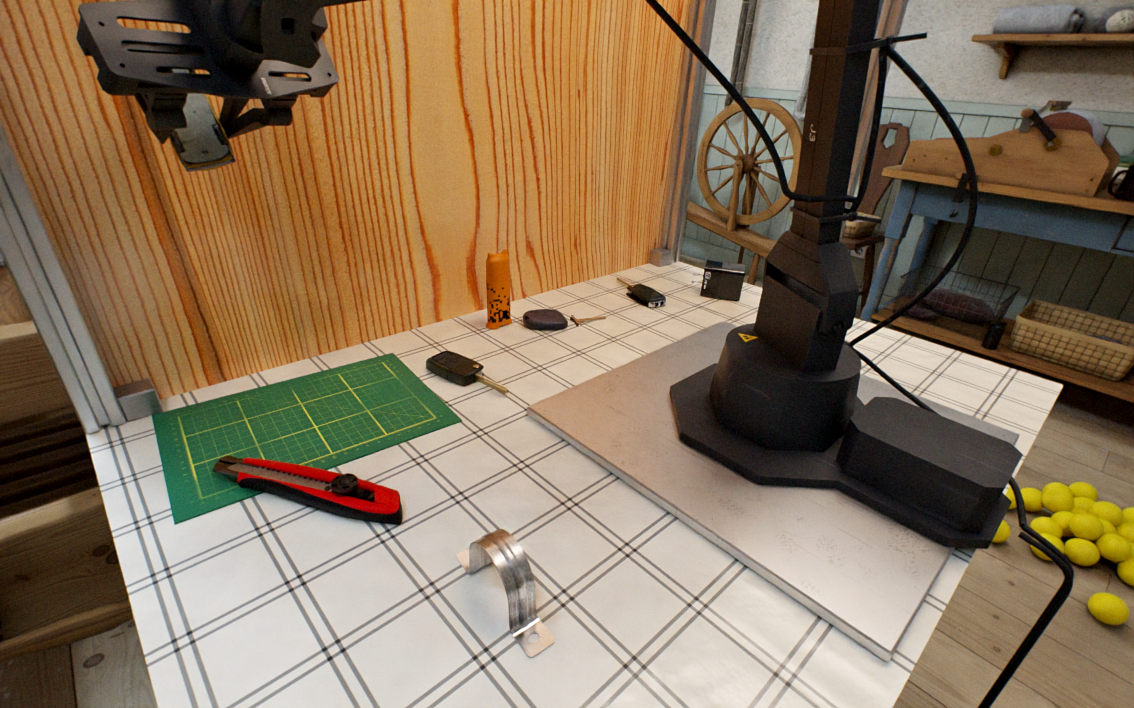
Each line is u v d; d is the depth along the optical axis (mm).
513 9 657
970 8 2167
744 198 2765
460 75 642
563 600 368
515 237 790
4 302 653
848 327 455
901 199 2068
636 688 317
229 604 352
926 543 416
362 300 664
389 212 645
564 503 450
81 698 959
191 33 355
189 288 534
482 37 643
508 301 737
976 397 641
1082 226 1723
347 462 481
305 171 566
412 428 527
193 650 324
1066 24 1847
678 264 1037
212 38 353
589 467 492
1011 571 1321
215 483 447
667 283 939
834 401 475
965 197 1926
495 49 660
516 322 764
